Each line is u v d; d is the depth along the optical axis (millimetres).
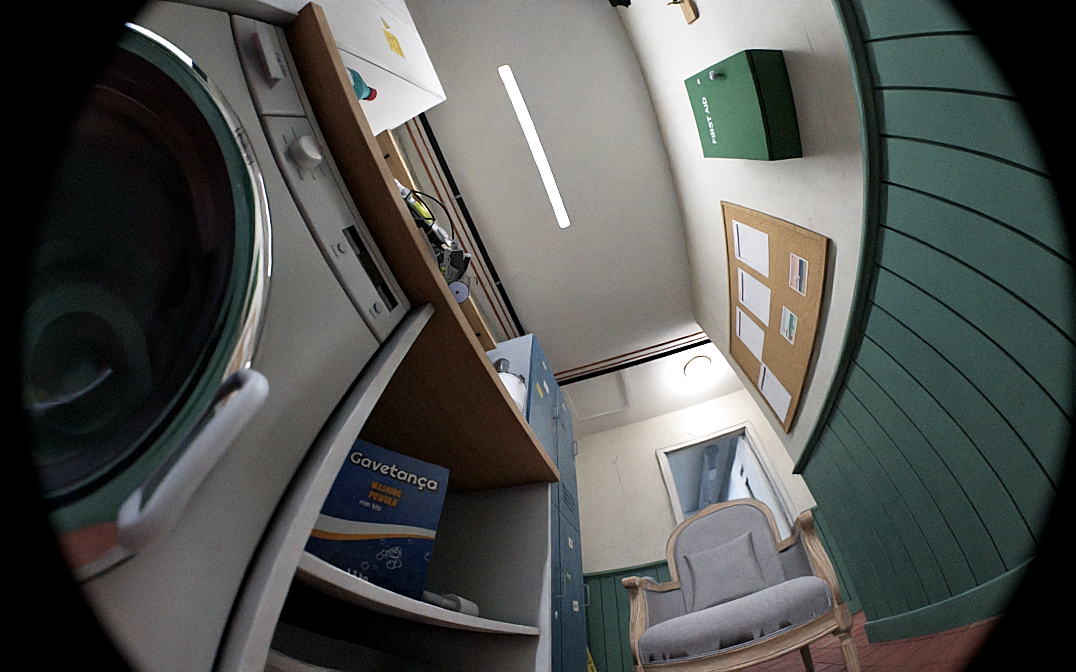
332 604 492
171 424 87
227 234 154
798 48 370
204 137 113
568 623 788
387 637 497
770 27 398
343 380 304
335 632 443
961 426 244
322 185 310
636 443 2955
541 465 785
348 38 377
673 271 2190
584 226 2011
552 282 2260
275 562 130
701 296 2090
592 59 1339
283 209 247
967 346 231
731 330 1673
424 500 407
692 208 1677
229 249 155
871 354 580
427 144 1650
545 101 1517
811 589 423
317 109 295
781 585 510
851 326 635
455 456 768
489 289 2290
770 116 561
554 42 1272
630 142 1662
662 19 824
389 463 429
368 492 373
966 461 213
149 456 65
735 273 1397
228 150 138
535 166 1772
